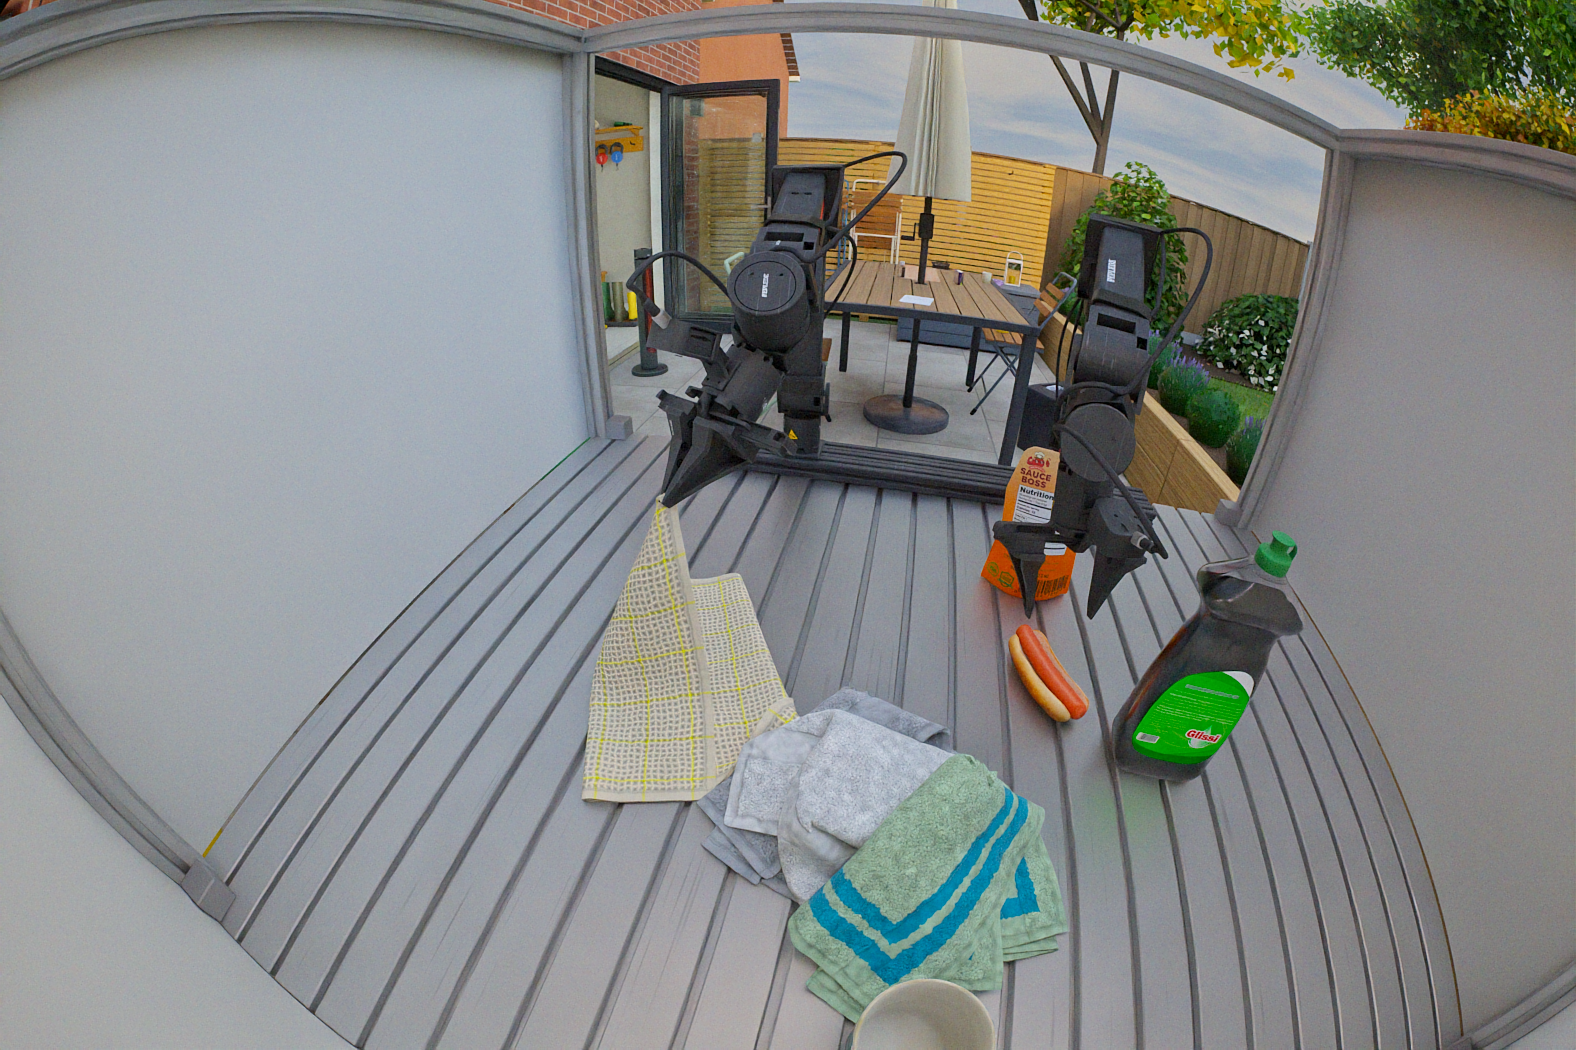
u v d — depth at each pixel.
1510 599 0.257
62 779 0.134
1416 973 0.189
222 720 0.350
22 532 0.135
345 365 0.480
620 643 0.521
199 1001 0.094
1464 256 0.290
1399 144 0.331
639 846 0.413
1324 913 0.293
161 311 0.245
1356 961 0.238
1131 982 0.298
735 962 0.337
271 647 0.420
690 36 0.644
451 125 0.516
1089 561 0.763
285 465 0.424
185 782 0.292
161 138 0.175
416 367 0.590
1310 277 0.613
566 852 0.400
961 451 2.721
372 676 0.530
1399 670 0.432
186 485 0.308
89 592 0.207
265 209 0.320
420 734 0.477
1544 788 0.146
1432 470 0.404
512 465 0.830
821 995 0.311
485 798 0.431
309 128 0.328
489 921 0.341
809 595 0.690
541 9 1.867
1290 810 0.402
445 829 0.398
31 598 0.144
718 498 0.874
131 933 0.087
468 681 0.552
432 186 0.527
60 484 0.173
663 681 0.528
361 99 0.372
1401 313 0.439
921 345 4.372
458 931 0.324
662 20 0.614
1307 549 0.679
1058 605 0.681
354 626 0.542
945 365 3.939
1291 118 0.472
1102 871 0.386
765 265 0.423
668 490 0.480
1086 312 0.635
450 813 0.412
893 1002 0.268
